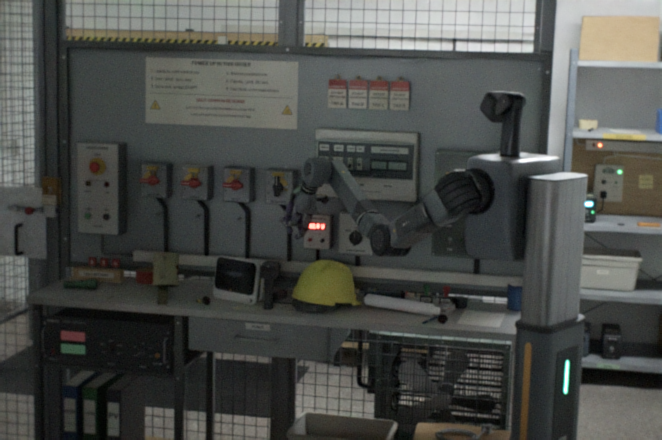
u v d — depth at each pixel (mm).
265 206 4250
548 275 3069
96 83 4318
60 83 4383
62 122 4355
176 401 3967
